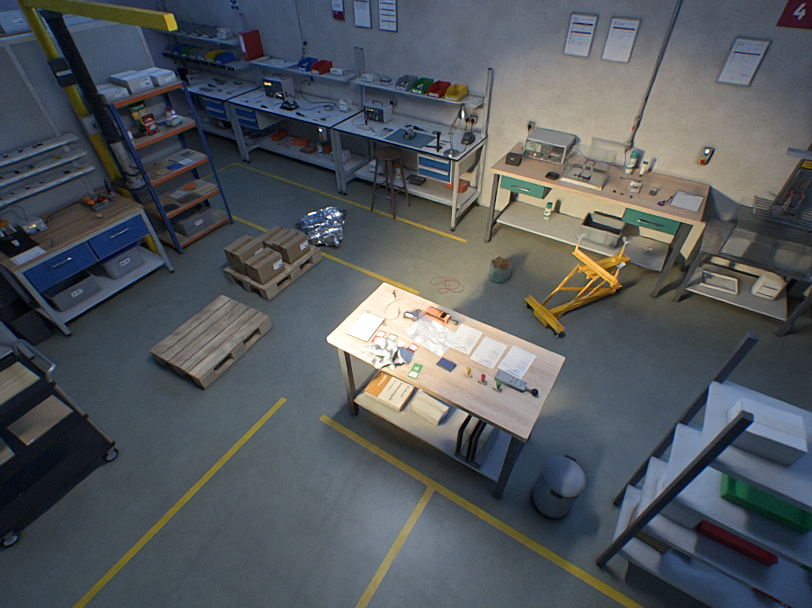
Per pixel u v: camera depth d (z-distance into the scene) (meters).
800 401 3.303
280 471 2.937
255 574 2.489
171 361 3.465
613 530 2.644
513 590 2.419
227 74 6.522
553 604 2.369
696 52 3.455
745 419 1.379
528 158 4.392
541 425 3.175
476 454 2.657
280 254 4.172
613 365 3.575
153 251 4.750
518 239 4.905
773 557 1.907
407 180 5.420
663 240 4.493
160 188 4.724
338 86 5.549
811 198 3.617
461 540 2.611
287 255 4.293
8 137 3.492
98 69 3.841
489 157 5.000
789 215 3.403
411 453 3.024
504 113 4.595
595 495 2.800
